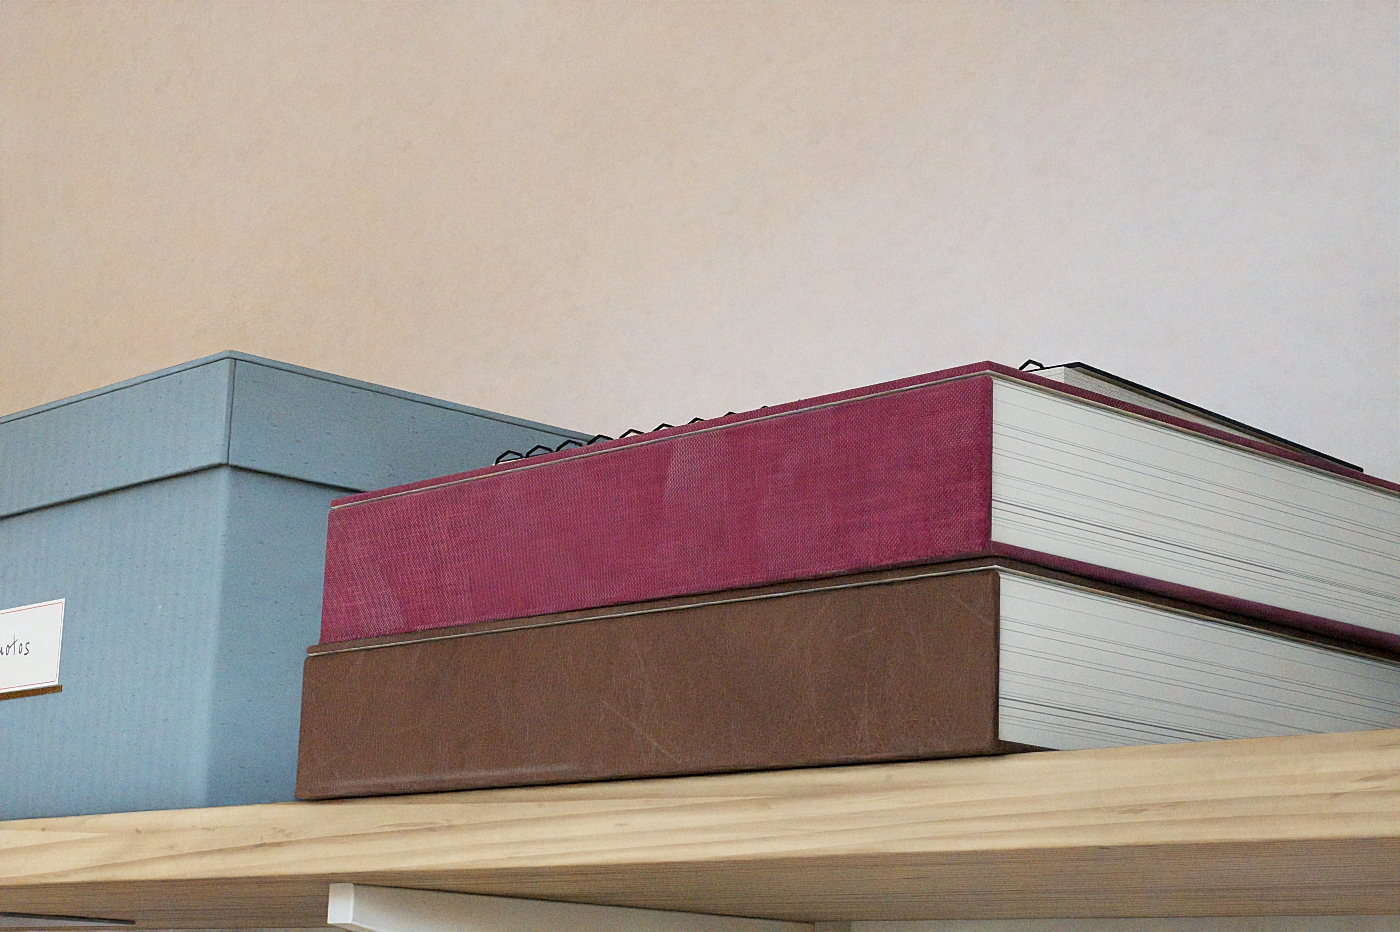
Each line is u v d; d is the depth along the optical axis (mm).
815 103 1040
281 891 867
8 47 1511
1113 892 727
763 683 650
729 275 1057
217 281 1317
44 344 1424
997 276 958
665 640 677
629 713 681
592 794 693
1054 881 691
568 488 714
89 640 907
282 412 876
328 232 1257
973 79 983
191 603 864
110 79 1424
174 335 1336
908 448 625
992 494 610
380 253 1225
